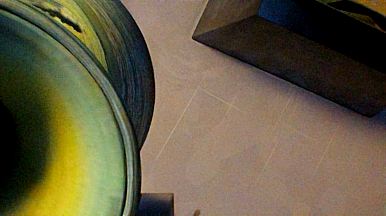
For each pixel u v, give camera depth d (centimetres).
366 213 52.0
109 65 21.6
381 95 49.4
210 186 49.5
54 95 13.0
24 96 13.8
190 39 51.0
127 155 12.4
